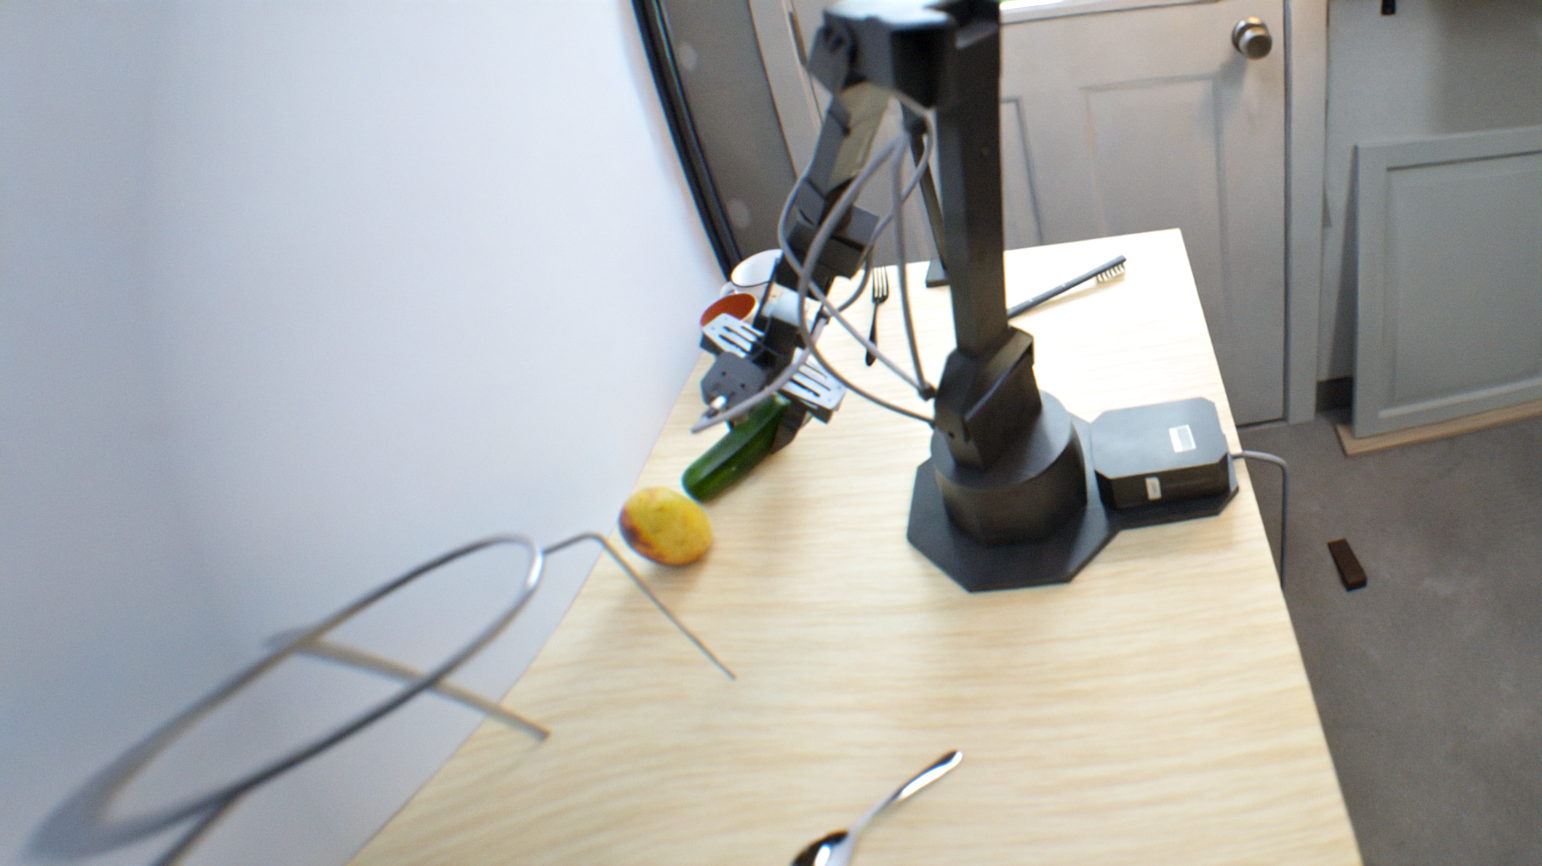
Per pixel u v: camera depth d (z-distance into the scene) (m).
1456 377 1.596
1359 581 1.288
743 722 0.427
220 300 0.345
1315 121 1.320
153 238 0.334
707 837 0.361
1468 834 0.867
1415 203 1.419
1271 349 1.591
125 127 0.335
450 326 0.436
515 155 0.517
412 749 0.396
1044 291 0.923
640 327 0.698
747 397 0.532
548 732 0.414
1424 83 1.333
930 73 0.398
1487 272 1.505
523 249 0.518
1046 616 0.530
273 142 0.367
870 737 0.430
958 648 0.503
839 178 0.505
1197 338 0.827
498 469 0.457
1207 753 0.429
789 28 1.081
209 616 0.339
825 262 0.564
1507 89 1.366
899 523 0.610
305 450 0.362
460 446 0.431
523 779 0.394
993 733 0.441
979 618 0.528
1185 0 1.185
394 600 0.388
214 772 0.344
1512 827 0.865
